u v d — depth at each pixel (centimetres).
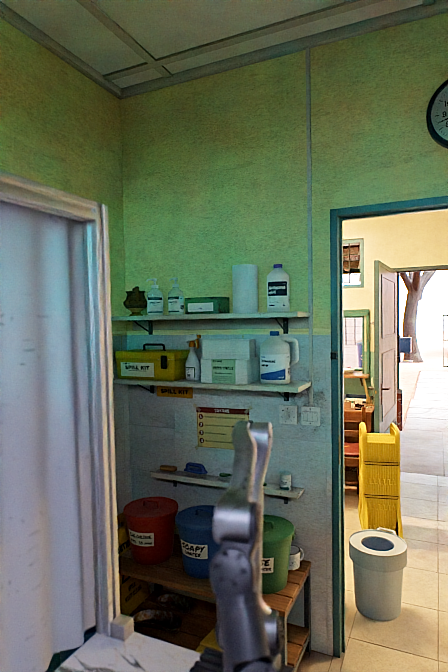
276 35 203.4
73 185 219.2
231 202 226.9
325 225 208.2
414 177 191.7
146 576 205.4
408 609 249.0
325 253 208.7
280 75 213.4
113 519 105.4
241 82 221.6
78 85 222.1
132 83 242.1
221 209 229.3
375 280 360.3
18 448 89.0
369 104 197.7
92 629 214.3
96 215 100.0
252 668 61.1
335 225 205.1
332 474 211.1
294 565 207.5
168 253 243.2
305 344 213.6
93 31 198.2
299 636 210.8
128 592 239.5
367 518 325.1
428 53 187.2
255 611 64.9
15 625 89.0
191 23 194.2
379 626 235.7
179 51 214.2
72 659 97.7
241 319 226.2
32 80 196.7
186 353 230.1
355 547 244.4
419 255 440.4
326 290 209.3
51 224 96.3
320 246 209.5
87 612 107.4
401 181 193.9
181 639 210.3
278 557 188.5
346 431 375.3
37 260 93.3
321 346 210.5
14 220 88.0
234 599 65.1
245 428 87.5
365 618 242.2
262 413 224.2
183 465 244.5
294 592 190.9
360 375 452.1
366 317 459.3
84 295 105.6
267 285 205.1
